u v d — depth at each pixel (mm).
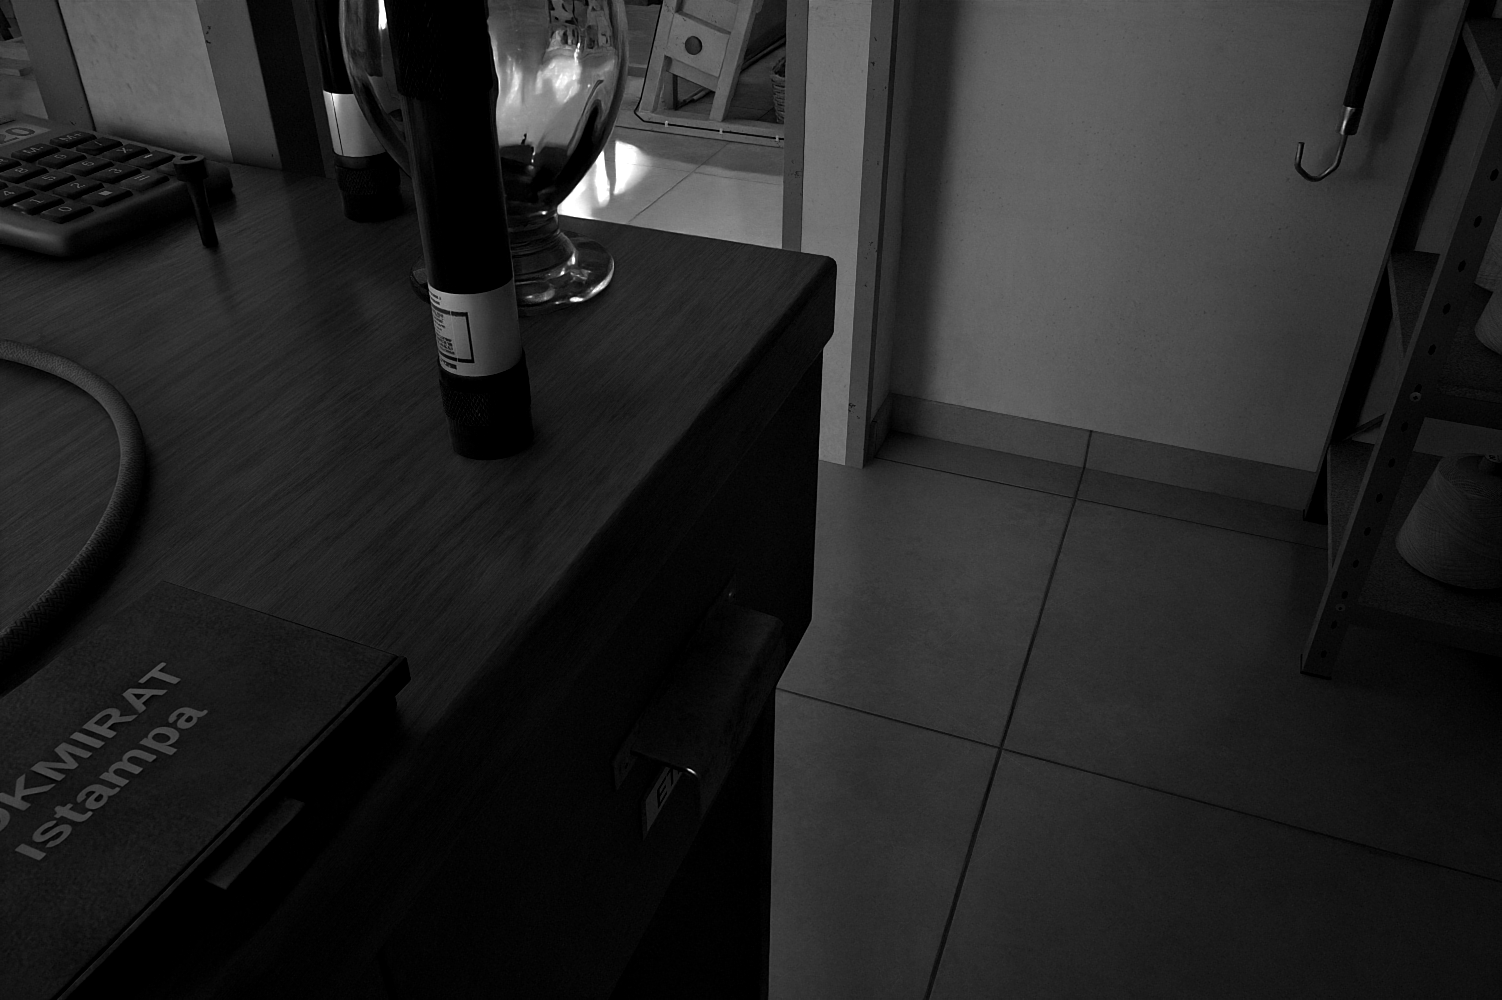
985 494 1997
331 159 657
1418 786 1480
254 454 394
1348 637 1708
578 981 428
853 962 1270
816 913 1320
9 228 522
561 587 340
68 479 381
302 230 550
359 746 285
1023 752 1520
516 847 356
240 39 589
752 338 466
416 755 286
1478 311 1542
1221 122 1713
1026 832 1415
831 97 1739
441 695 302
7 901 231
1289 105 1671
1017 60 1767
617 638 396
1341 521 1698
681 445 404
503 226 358
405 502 372
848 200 1813
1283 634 1712
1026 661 1660
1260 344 1858
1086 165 1810
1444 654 1680
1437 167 1643
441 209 346
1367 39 1538
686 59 3409
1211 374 1911
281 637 295
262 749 264
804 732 1545
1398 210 1691
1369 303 1765
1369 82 1567
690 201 3087
